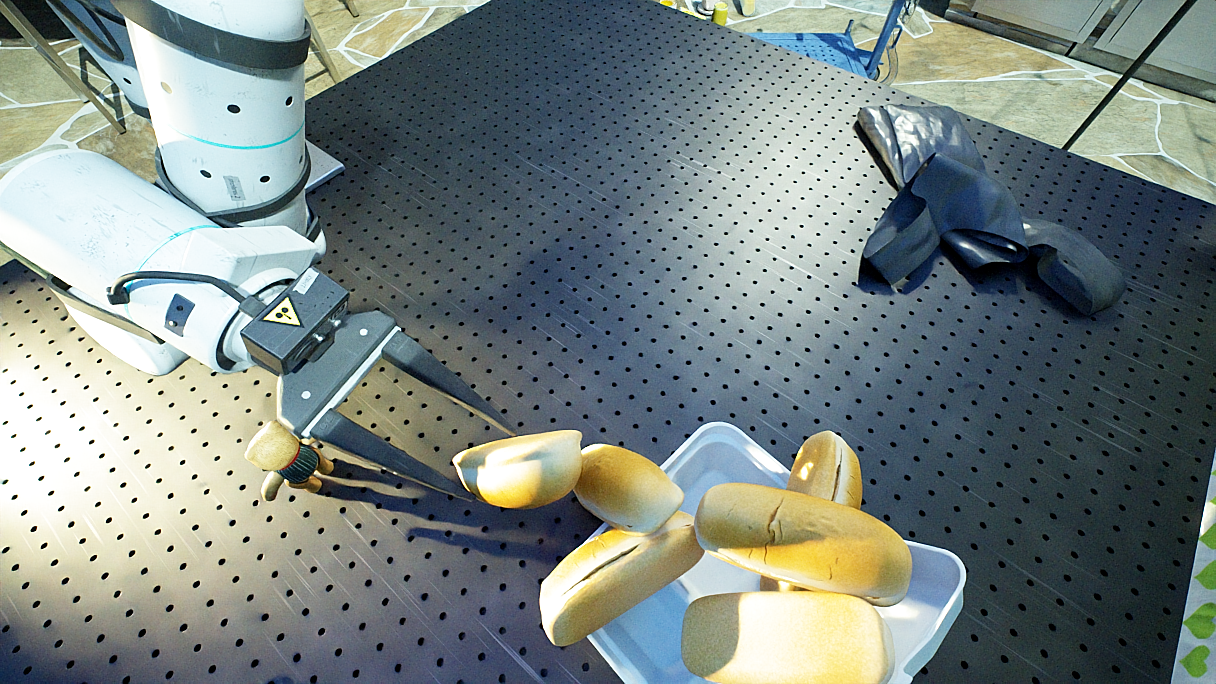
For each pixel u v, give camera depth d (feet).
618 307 2.123
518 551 1.620
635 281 2.195
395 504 1.704
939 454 1.769
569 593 1.234
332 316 1.224
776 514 1.186
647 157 2.628
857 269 2.213
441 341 2.046
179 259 1.253
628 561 1.286
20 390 1.955
